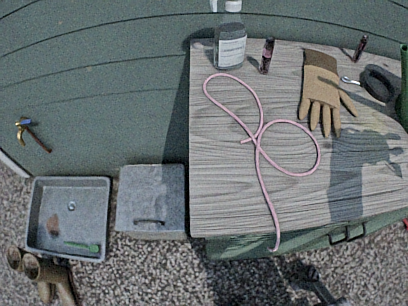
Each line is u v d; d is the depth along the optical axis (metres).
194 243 1.225
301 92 0.523
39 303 0.977
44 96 0.742
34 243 1.110
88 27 0.540
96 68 0.677
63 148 1.075
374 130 0.479
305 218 0.390
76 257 1.035
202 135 0.466
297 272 1.140
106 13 0.511
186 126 0.985
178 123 0.965
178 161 1.245
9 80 0.629
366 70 0.552
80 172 1.323
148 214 1.032
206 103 0.502
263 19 0.567
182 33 0.602
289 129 0.474
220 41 0.469
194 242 1.228
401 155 0.448
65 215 1.231
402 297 0.977
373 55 0.624
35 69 0.622
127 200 1.060
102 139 1.034
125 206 1.046
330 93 0.500
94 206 1.267
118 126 0.956
